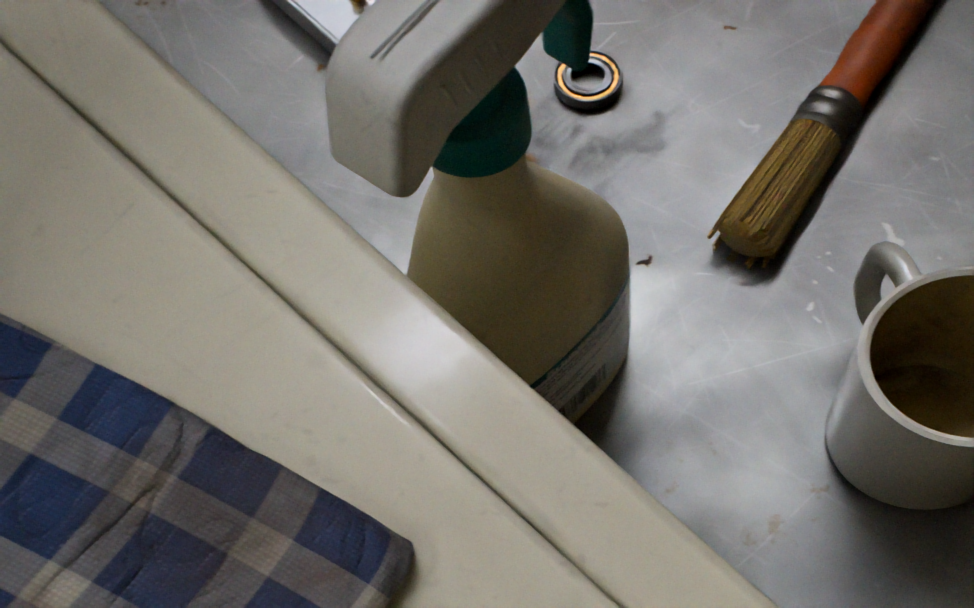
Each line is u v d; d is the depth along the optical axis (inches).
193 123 12.58
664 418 22.69
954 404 22.40
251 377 11.83
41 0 12.97
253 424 11.70
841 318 23.20
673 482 22.34
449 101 13.17
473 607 11.19
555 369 19.49
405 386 11.80
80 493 11.09
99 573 10.87
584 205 17.69
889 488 21.20
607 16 25.03
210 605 10.75
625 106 24.48
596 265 18.39
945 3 25.00
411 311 12.01
